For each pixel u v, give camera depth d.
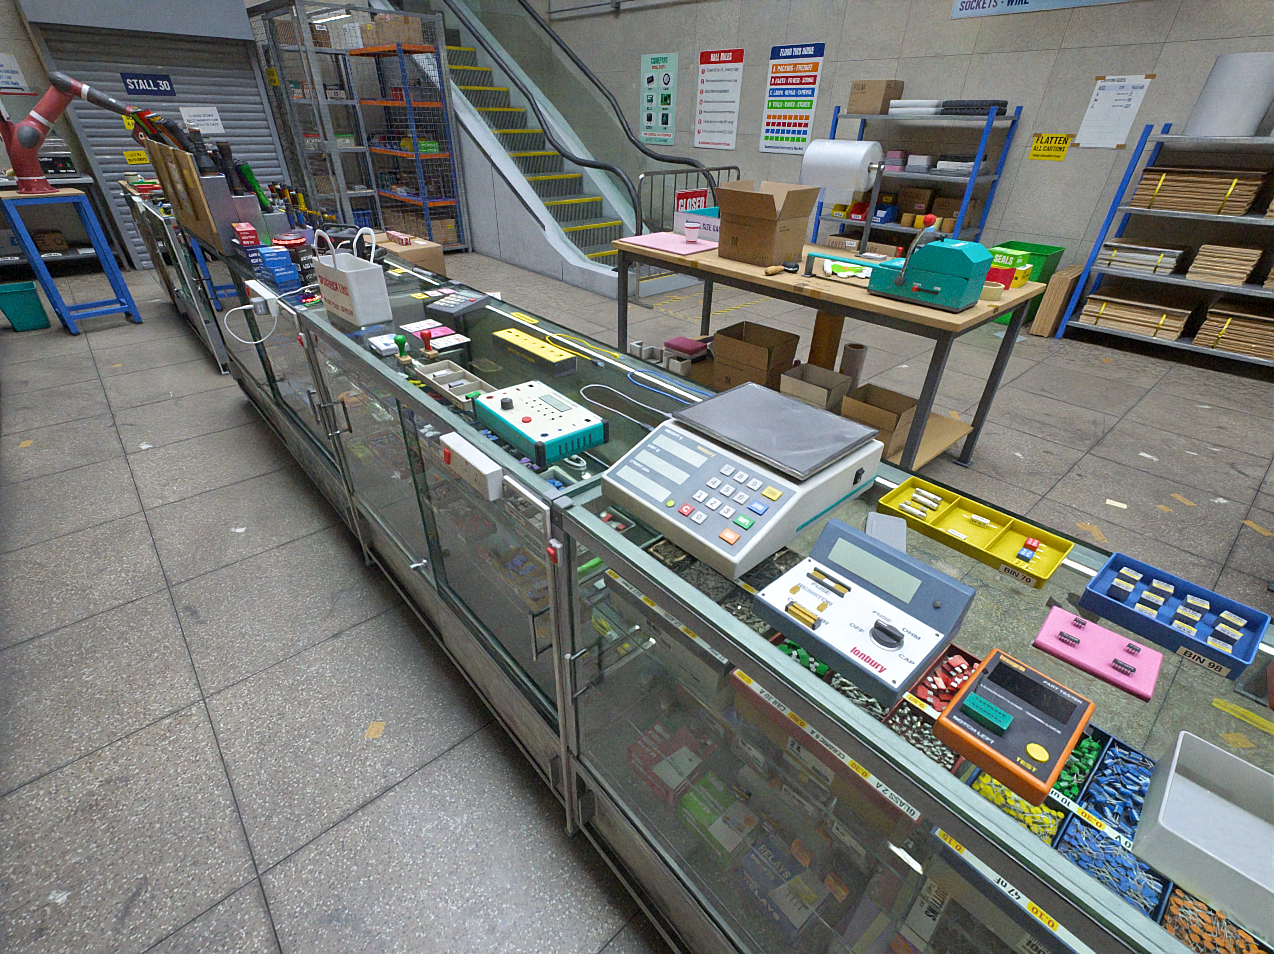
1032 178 4.632
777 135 6.067
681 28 6.491
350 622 1.927
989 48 4.563
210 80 5.637
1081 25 4.152
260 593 2.037
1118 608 0.666
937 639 0.605
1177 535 2.383
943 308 2.047
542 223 5.634
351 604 1.996
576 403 1.048
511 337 1.359
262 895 1.269
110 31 5.125
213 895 1.269
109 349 3.983
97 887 1.283
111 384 3.502
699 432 0.878
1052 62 4.324
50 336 4.175
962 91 4.779
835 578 0.673
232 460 2.786
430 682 1.731
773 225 2.500
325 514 2.430
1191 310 3.910
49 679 1.733
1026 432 3.128
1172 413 3.341
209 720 1.621
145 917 1.237
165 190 2.743
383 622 1.928
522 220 5.872
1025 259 2.327
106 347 4.013
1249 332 3.702
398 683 1.727
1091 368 3.913
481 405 1.042
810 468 0.760
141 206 3.678
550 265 5.776
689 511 0.767
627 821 1.084
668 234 3.190
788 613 0.632
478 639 1.453
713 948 1.039
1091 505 2.555
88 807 1.425
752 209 2.527
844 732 0.565
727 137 6.510
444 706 1.662
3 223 5.495
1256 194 3.595
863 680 0.577
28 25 4.814
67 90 3.807
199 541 2.273
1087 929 0.443
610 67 7.432
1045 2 4.244
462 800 1.440
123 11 5.008
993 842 0.479
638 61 7.076
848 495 0.844
